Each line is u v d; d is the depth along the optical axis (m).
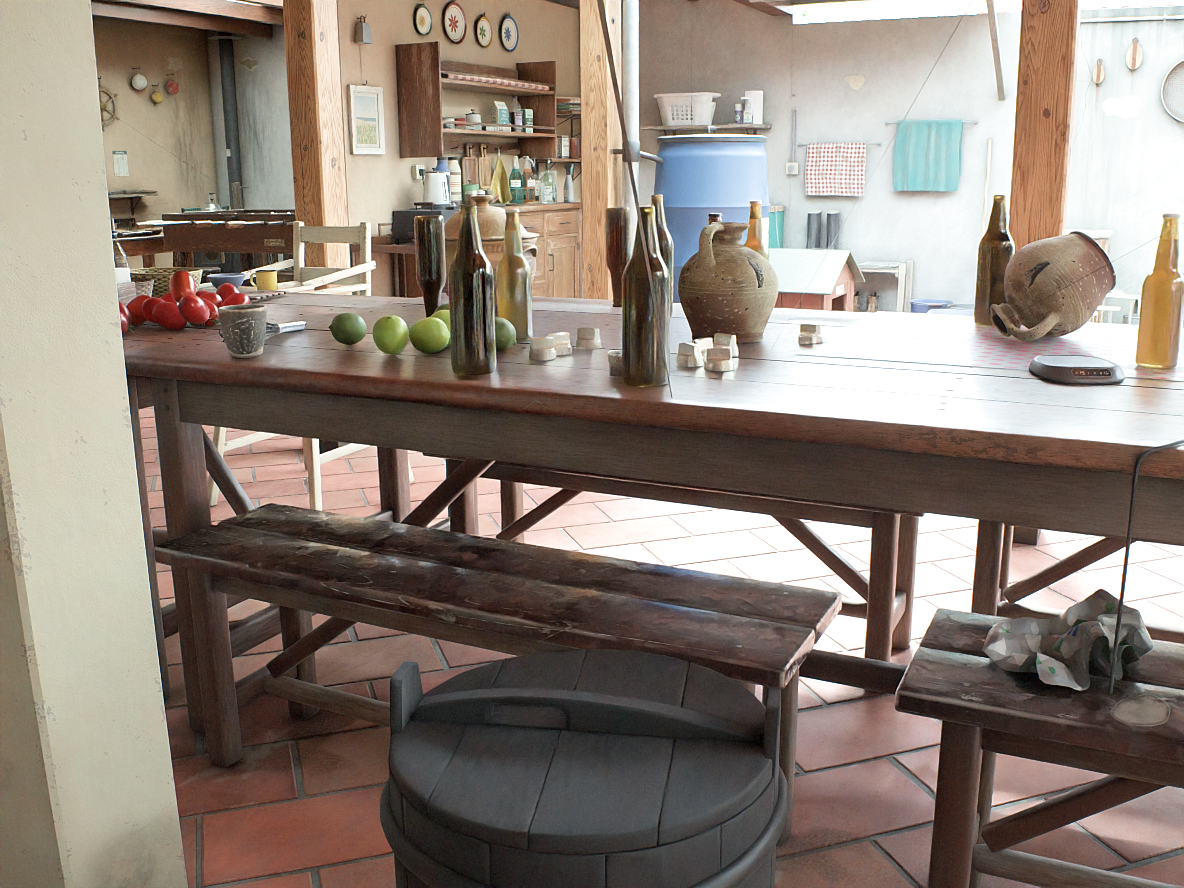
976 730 1.425
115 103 9.060
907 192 7.496
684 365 1.851
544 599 1.764
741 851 1.073
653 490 2.560
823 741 2.209
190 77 9.778
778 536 3.455
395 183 6.468
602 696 1.188
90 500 1.329
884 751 2.166
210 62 9.934
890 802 1.988
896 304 7.696
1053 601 2.904
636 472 1.678
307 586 1.871
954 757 1.445
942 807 1.467
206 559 1.971
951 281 7.496
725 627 1.648
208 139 10.050
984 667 1.501
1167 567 3.134
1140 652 1.490
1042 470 1.413
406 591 1.803
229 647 2.081
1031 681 1.457
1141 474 1.312
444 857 1.051
